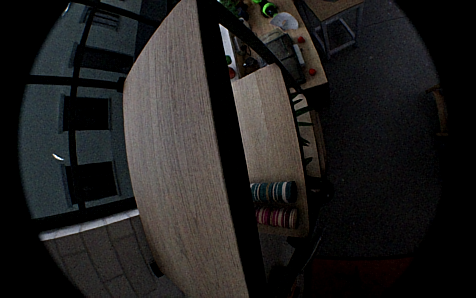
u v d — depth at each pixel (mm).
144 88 253
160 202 240
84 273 200
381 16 886
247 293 135
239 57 1020
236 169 160
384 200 1098
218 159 144
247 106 509
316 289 1493
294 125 417
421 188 837
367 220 1200
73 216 281
